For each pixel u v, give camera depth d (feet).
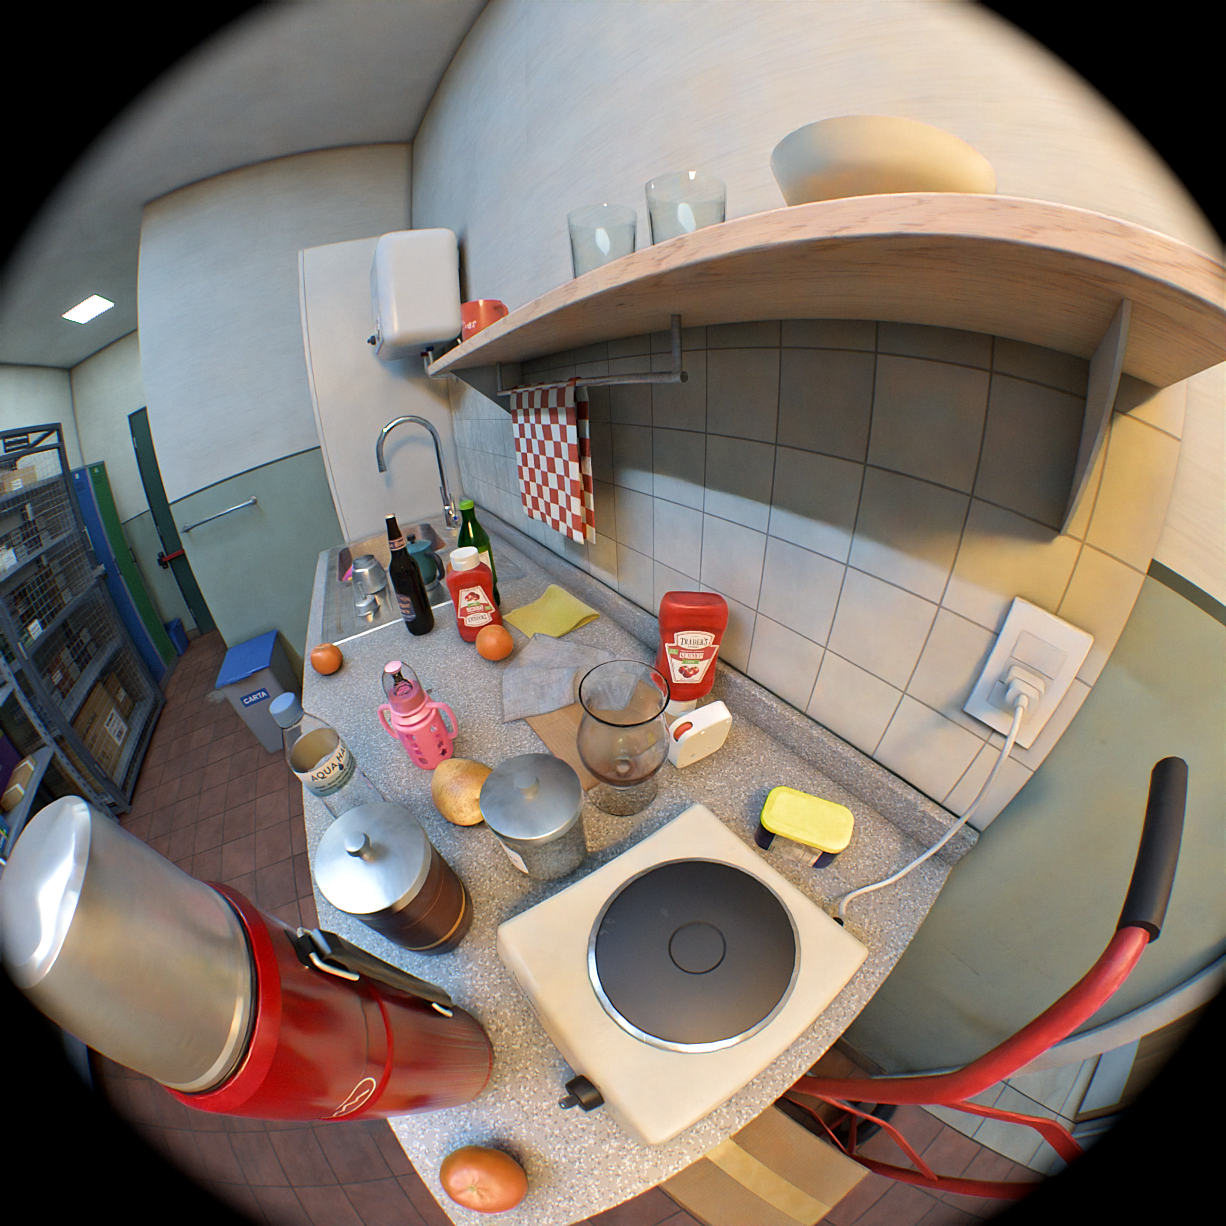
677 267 0.588
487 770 1.332
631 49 0.634
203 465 3.657
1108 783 0.524
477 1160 0.309
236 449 3.924
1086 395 0.412
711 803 1.380
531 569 3.178
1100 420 0.294
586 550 2.601
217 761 4.580
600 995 0.694
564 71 0.915
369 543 4.229
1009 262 0.222
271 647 4.776
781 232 0.408
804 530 1.265
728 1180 0.639
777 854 1.172
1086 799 0.587
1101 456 0.433
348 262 2.767
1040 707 0.699
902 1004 1.299
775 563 1.418
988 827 0.904
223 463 3.865
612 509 2.190
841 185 0.348
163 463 3.184
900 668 1.105
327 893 0.674
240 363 3.420
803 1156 0.679
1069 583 0.593
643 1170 0.356
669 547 1.900
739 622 1.679
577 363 1.963
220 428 3.630
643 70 0.704
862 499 1.049
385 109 1.959
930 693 1.029
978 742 0.905
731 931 0.800
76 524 3.018
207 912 0.212
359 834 0.770
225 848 3.326
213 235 2.066
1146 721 0.423
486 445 3.577
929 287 0.424
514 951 0.798
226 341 3.117
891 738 1.192
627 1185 0.315
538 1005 0.695
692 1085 0.491
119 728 3.856
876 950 0.812
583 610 2.474
